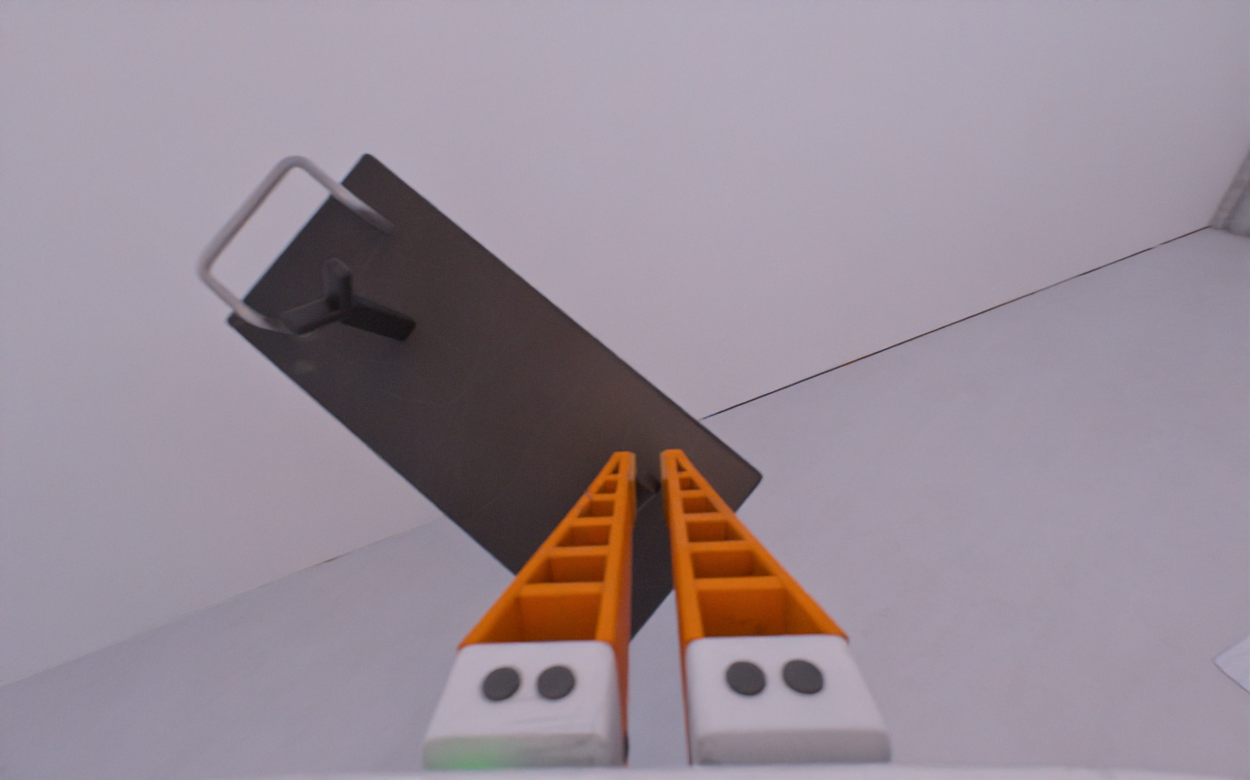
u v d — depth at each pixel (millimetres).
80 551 304
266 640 333
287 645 329
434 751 56
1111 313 484
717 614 77
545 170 287
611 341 363
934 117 364
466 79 251
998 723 257
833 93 326
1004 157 409
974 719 259
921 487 365
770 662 62
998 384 431
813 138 337
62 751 296
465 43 243
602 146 291
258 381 290
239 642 334
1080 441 379
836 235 388
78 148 214
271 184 160
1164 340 449
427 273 181
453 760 56
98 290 242
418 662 312
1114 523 329
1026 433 390
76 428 269
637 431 174
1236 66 453
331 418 317
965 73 354
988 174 412
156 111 217
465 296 179
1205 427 376
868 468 382
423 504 379
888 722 263
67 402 261
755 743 54
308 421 313
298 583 362
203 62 214
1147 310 481
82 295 240
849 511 357
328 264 132
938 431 401
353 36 227
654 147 302
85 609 324
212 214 242
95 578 316
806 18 295
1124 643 277
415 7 230
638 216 321
